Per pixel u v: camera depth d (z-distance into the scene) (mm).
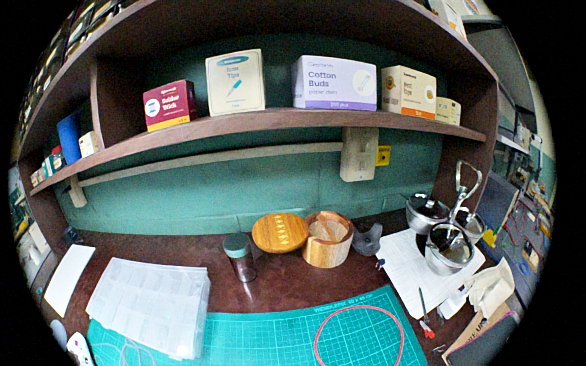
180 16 116
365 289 257
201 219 407
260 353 169
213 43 241
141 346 129
